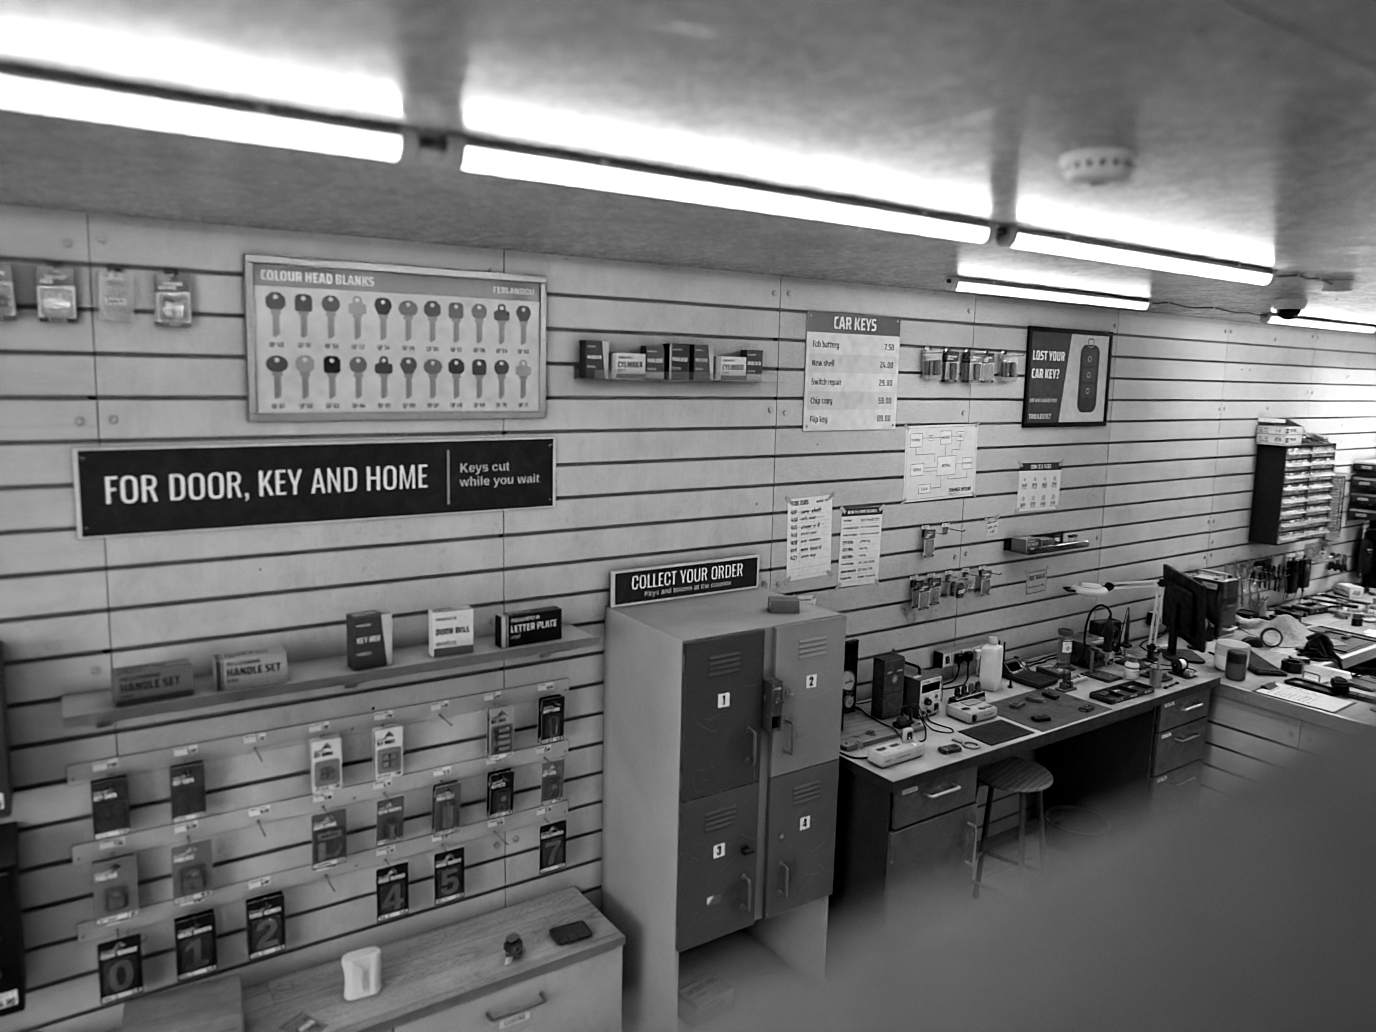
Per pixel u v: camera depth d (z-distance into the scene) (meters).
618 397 2.947
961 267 2.829
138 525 2.236
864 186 1.632
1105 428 4.399
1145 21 0.839
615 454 2.953
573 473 2.879
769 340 3.236
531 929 2.810
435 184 1.704
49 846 2.219
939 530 3.835
